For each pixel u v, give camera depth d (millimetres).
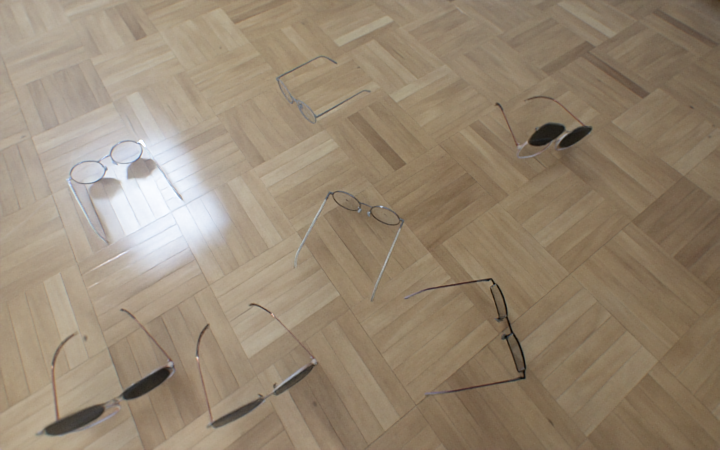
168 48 816
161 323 535
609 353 512
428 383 495
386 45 818
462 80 765
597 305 543
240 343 521
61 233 604
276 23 855
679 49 806
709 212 615
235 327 532
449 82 762
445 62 791
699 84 756
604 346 516
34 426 475
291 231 603
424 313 539
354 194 636
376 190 640
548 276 565
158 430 472
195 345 520
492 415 477
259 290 557
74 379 501
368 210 621
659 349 514
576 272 567
